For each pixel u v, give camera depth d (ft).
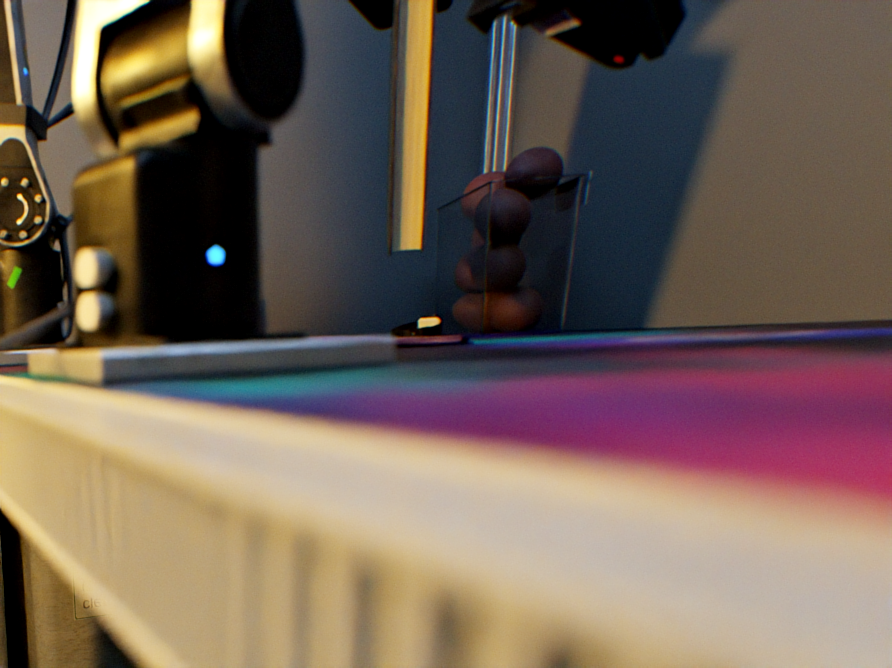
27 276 2.345
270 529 0.337
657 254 3.149
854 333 1.505
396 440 0.406
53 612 4.966
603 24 1.709
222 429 0.553
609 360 1.000
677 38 2.989
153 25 1.136
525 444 0.353
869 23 2.435
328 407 0.571
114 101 1.202
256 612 0.370
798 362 0.791
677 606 0.175
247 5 1.047
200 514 0.409
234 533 0.372
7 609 6.257
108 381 1.040
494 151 3.759
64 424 0.660
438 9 2.516
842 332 1.594
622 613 0.177
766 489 0.241
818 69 2.573
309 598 0.328
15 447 0.913
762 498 0.241
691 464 0.287
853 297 2.545
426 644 0.249
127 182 1.097
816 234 2.625
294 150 3.609
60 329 2.433
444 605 0.244
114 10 1.174
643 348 1.310
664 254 3.122
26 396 1.027
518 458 0.331
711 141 2.911
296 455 0.419
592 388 0.616
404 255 3.860
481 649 0.224
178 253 1.130
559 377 0.751
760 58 2.730
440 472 0.350
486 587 0.215
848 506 0.221
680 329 2.700
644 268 3.207
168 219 1.111
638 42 1.685
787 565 0.200
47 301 2.379
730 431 0.361
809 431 0.349
